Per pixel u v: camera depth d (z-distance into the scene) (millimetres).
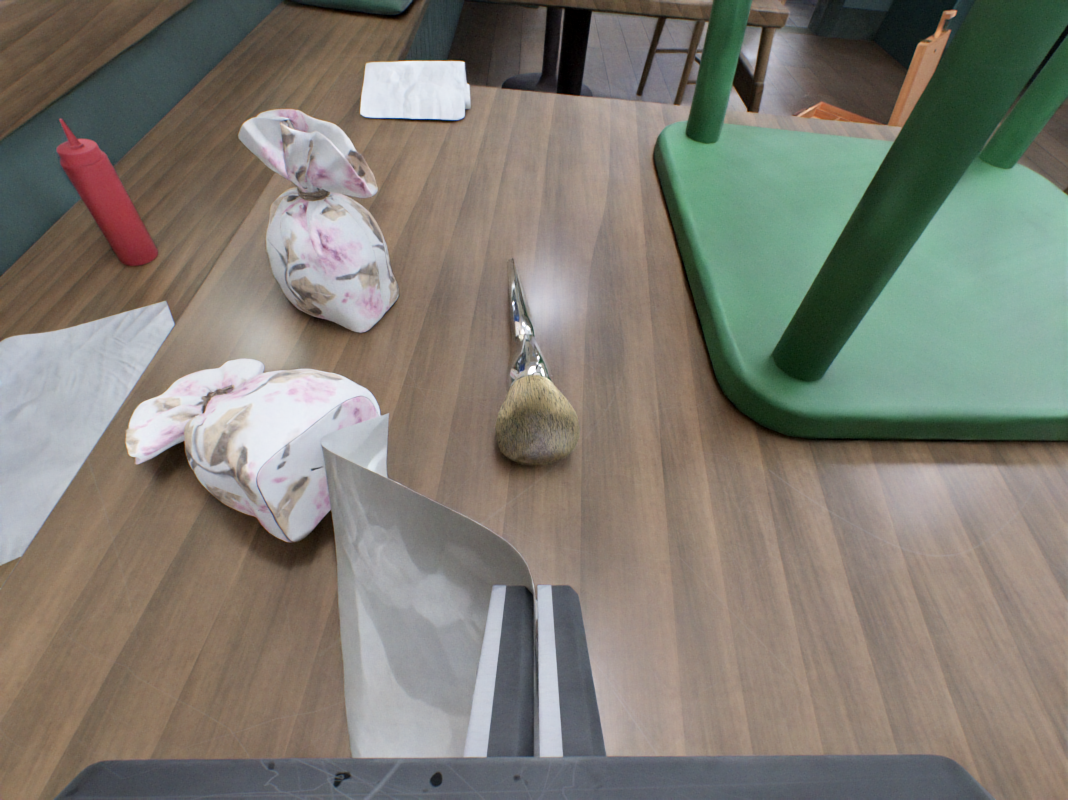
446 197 485
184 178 988
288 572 260
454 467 306
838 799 52
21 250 824
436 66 599
